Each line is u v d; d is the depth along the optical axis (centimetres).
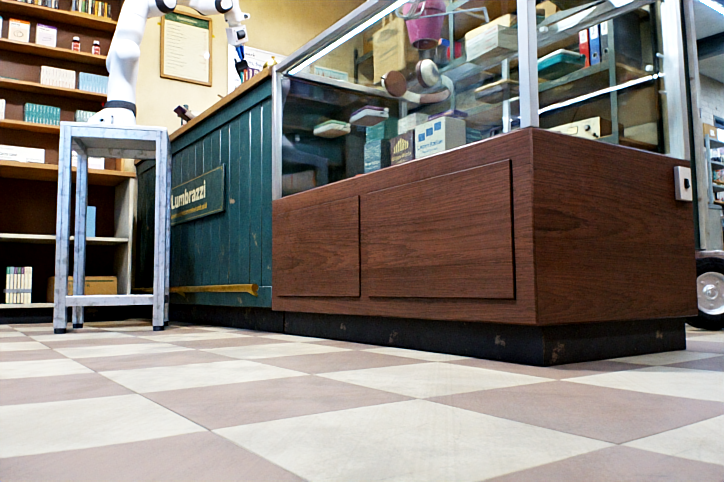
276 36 429.1
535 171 117.2
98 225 351.6
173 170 309.0
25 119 323.0
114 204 357.2
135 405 81.8
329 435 63.4
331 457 55.3
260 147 223.4
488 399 83.2
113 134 235.7
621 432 64.0
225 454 56.8
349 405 79.3
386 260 153.2
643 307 134.6
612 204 130.8
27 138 333.5
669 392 87.6
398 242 149.4
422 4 192.1
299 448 58.5
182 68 387.6
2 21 329.5
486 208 125.3
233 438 62.7
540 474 49.8
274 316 216.6
